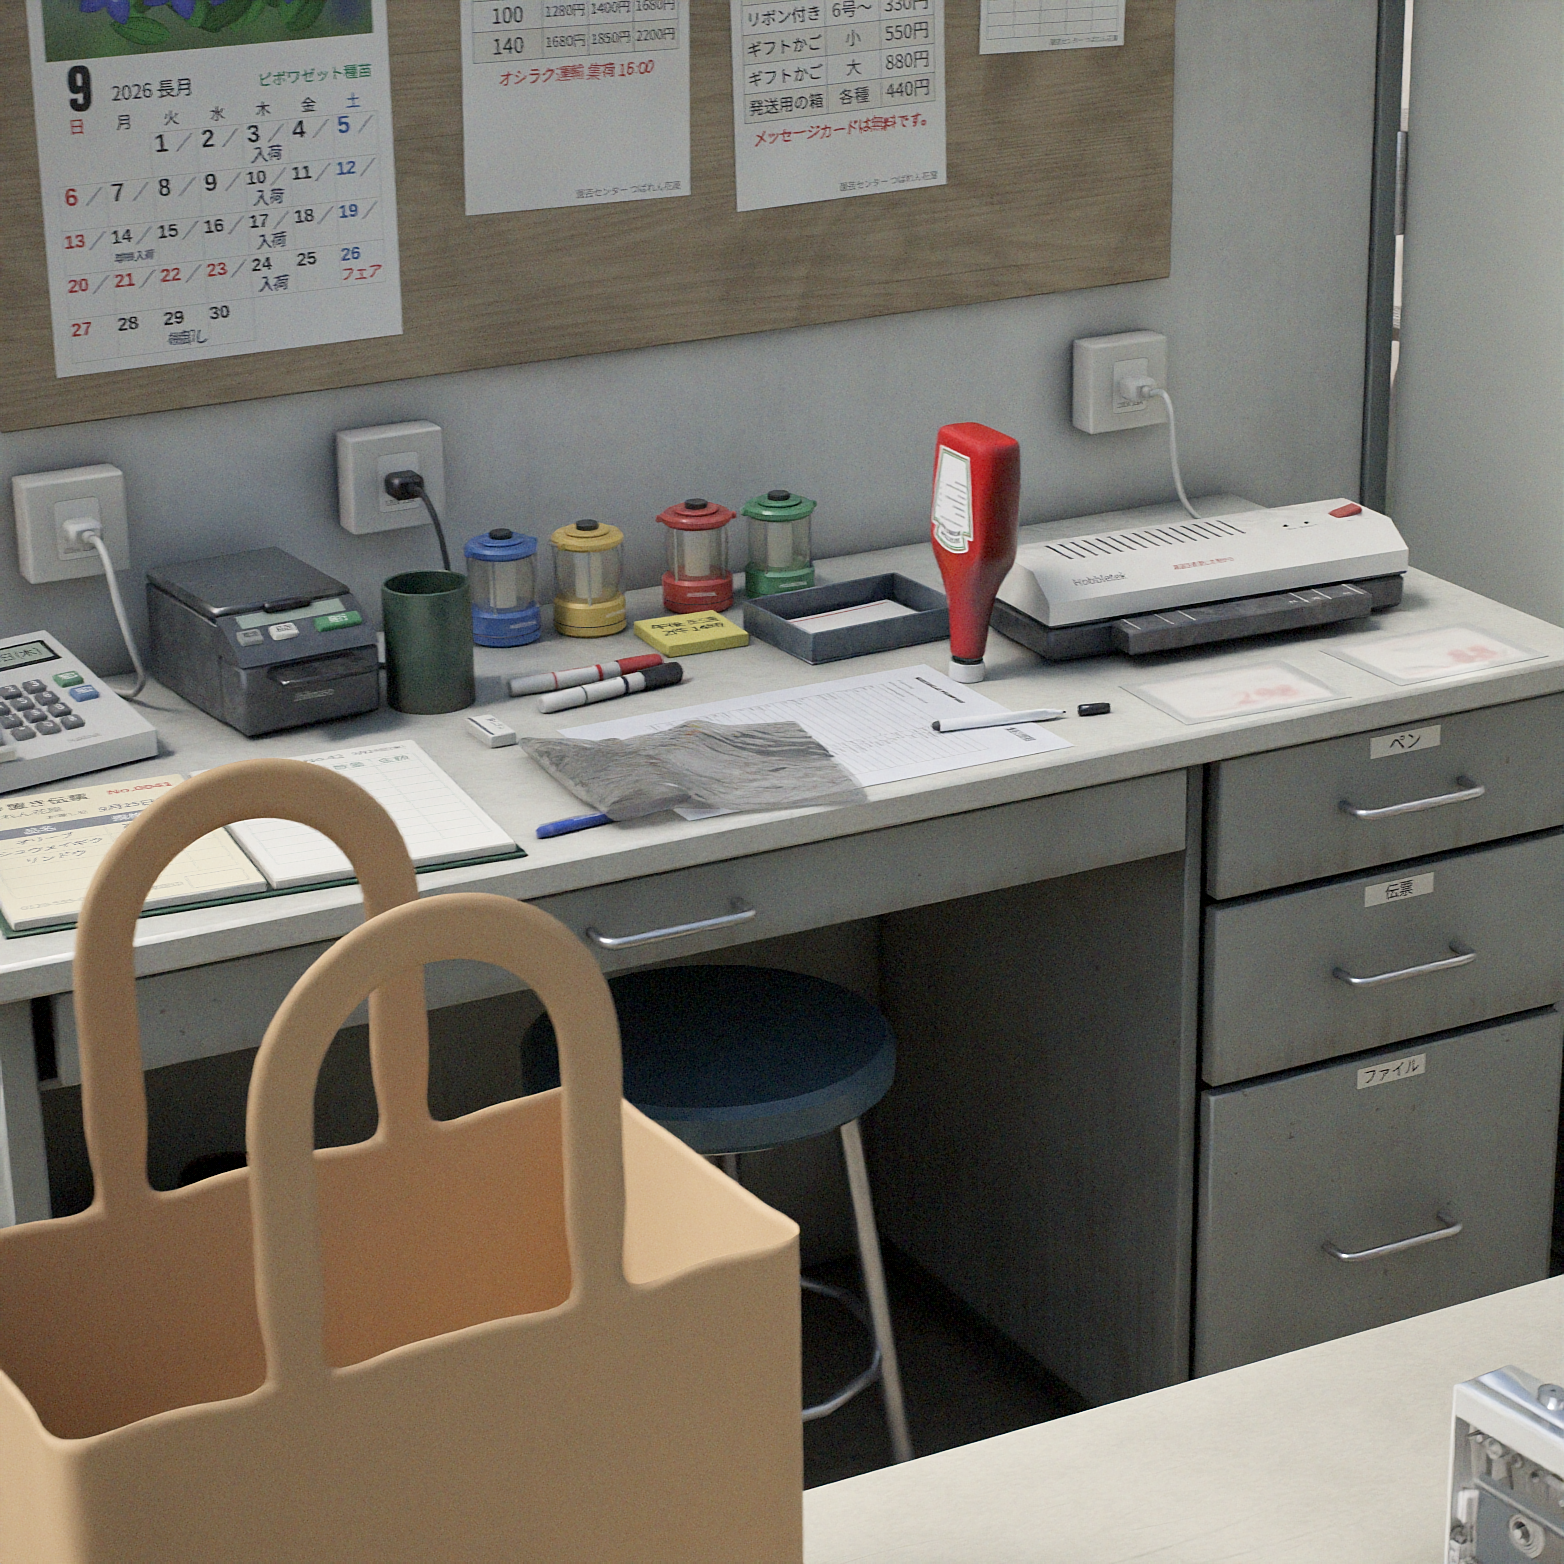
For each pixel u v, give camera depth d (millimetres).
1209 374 3577
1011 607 3161
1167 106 3447
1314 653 3143
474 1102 3382
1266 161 3536
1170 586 3141
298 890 2660
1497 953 3192
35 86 2950
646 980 3197
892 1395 3177
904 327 3404
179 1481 1223
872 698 3047
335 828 1363
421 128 3112
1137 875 3100
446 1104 3369
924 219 3362
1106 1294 3268
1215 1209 3129
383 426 3178
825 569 3396
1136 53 3415
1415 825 3107
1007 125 3374
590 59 3164
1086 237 3448
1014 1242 3403
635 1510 1324
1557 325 3423
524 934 1231
